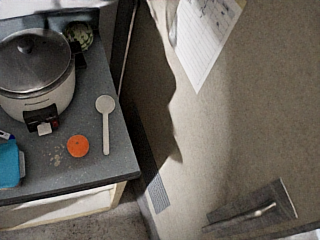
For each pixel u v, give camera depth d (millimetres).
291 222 396
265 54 403
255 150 471
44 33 655
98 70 866
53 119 667
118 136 757
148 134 1079
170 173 918
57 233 1327
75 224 1384
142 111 1101
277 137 411
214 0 498
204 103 620
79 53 711
